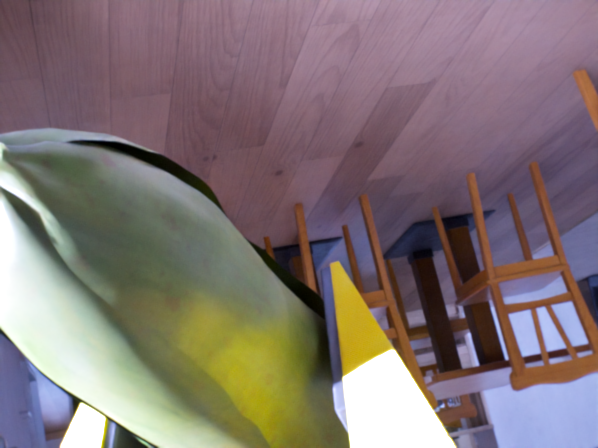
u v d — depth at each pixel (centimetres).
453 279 406.7
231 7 210.9
